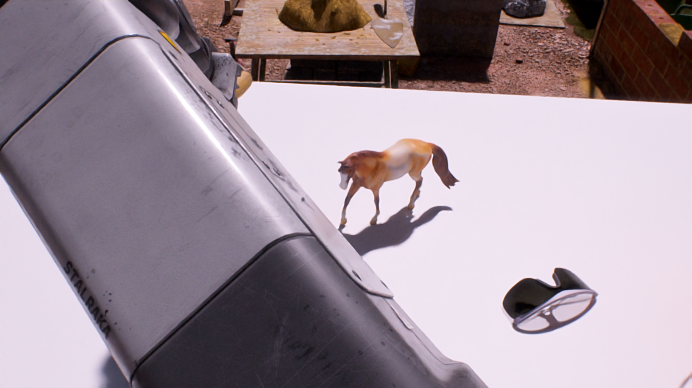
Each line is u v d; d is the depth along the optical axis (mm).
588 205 1005
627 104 1272
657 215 990
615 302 840
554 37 3565
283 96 1254
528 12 3748
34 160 202
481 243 925
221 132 194
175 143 189
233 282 174
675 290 861
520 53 3383
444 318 809
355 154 835
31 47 212
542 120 1211
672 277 881
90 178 194
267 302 170
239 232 177
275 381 164
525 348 775
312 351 163
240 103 1227
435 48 3309
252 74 2026
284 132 1148
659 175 1077
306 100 1244
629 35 2944
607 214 988
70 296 819
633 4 2916
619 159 1112
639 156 1122
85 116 200
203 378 170
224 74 674
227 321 172
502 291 850
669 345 785
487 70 3211
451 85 3075
